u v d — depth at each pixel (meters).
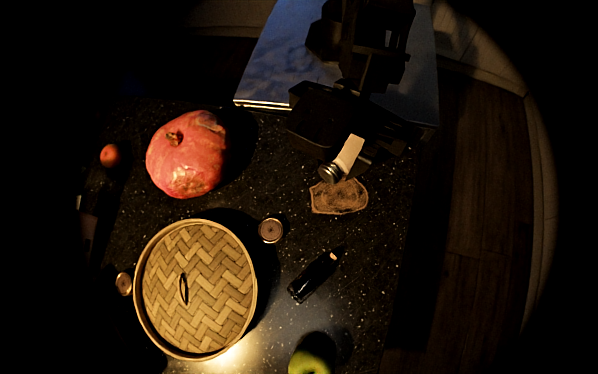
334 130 0.161
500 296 1.166
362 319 0.369
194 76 1.705
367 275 0.387
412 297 1.201
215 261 0.355
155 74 1.758
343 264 0.394
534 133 1.362
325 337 0.364
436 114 0.449
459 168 1.382
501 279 1.191
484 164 1.381
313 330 0.368
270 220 0.406
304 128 0.162
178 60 1.779
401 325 1.166
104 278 0.405
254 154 0.459
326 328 0.368
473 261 1.230
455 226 1.289
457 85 1.555
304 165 0.447
